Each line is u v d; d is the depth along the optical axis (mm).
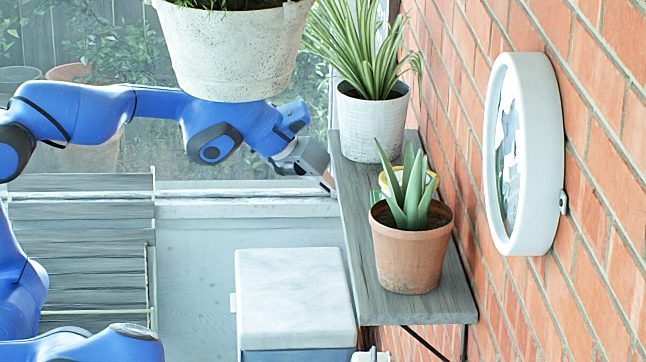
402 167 2127
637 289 1163
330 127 3686
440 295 1971
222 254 3816
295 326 3248
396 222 1950
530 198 1423
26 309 2439
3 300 2409
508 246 1494
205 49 1674
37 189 3645
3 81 5814
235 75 1693
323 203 3736
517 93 1438
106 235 3684
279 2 1732
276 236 3802
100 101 2370
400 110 2375
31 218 3660
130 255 3700
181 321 3903
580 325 1361
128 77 5230
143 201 3673
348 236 2143
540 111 1420
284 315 3296
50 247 3674
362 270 2037
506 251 1507
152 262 3812
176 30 1682
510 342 1715
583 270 1347
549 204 1428
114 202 3667
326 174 2564
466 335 2047
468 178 2014
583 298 1348
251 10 1705
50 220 3723
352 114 2370
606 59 1255
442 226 1971
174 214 3717
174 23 1677
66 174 3643
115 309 3756
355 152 2407
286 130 2463
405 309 1930
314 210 3741
